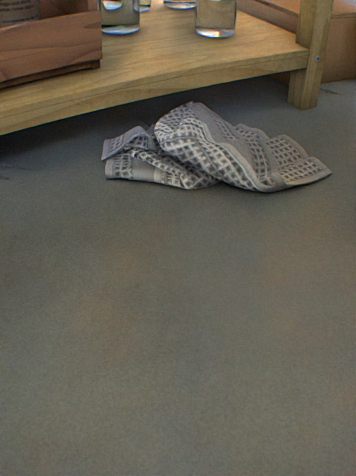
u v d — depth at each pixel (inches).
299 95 29.48
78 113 22.52
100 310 17.34
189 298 17.86
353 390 14.90
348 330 16.78
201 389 14.98
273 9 31.28
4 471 12.64
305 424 14.02
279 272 18.96
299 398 14.72
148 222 21.11
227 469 12.96
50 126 27.62
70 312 17.22
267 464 13.07
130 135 24.34
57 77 23.16
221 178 22.60
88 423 13.97
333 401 14.61
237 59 25.39
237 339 16.48
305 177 23.45
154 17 31.38
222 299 17.85
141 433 13.79
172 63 24.64
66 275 18.61
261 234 20.66
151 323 16.95
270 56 26.26
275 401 14.65
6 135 26.85
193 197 22.54
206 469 12.96
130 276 18.65
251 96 31.19
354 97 31.99
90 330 16.64
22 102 21.01
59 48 21.97
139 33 28.55
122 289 18.13
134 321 17.00
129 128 27.45
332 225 21.24
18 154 25.26
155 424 14.02
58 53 22.09
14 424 13.80
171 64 24.53
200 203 22.21
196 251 19.78
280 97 31.27
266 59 26.24
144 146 24.13
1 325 16.65
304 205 22.29
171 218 21.35
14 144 26.07
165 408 14.44
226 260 19.42
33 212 21.51
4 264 18.97
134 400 14.63
